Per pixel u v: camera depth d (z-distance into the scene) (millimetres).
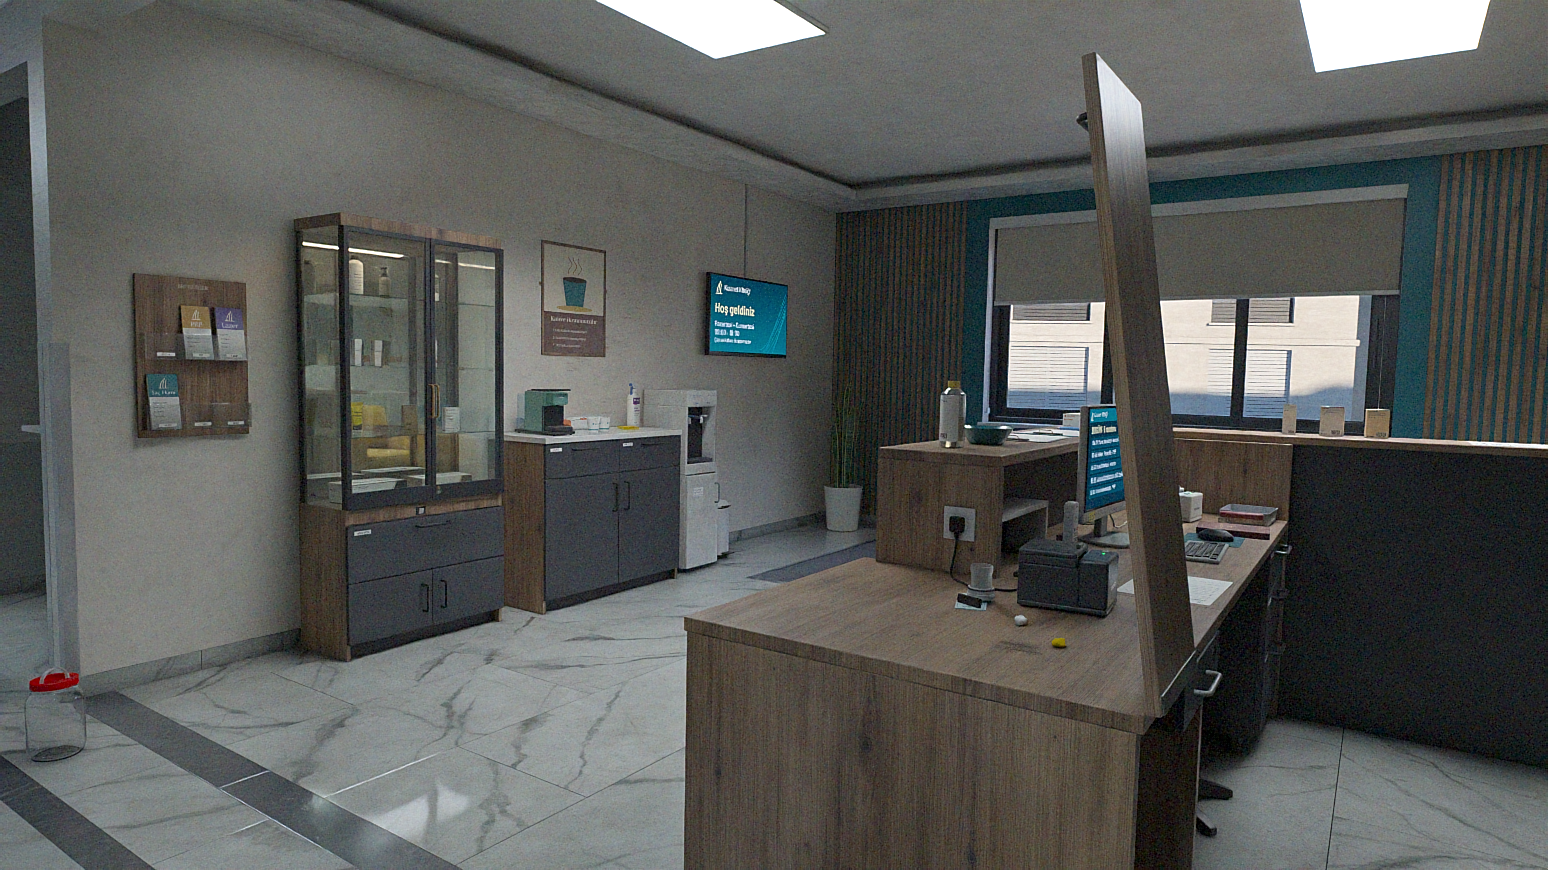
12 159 4664
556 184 5038
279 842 2339
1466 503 3032
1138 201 1505
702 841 1852
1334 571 3256
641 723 3176
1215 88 4623
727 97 4937
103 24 3161
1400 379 5428
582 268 5229
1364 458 3188
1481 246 5183
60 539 3230
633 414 5391
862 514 7550
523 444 4574
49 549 3293
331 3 3510
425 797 2599
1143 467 1373
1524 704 2971
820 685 1671
